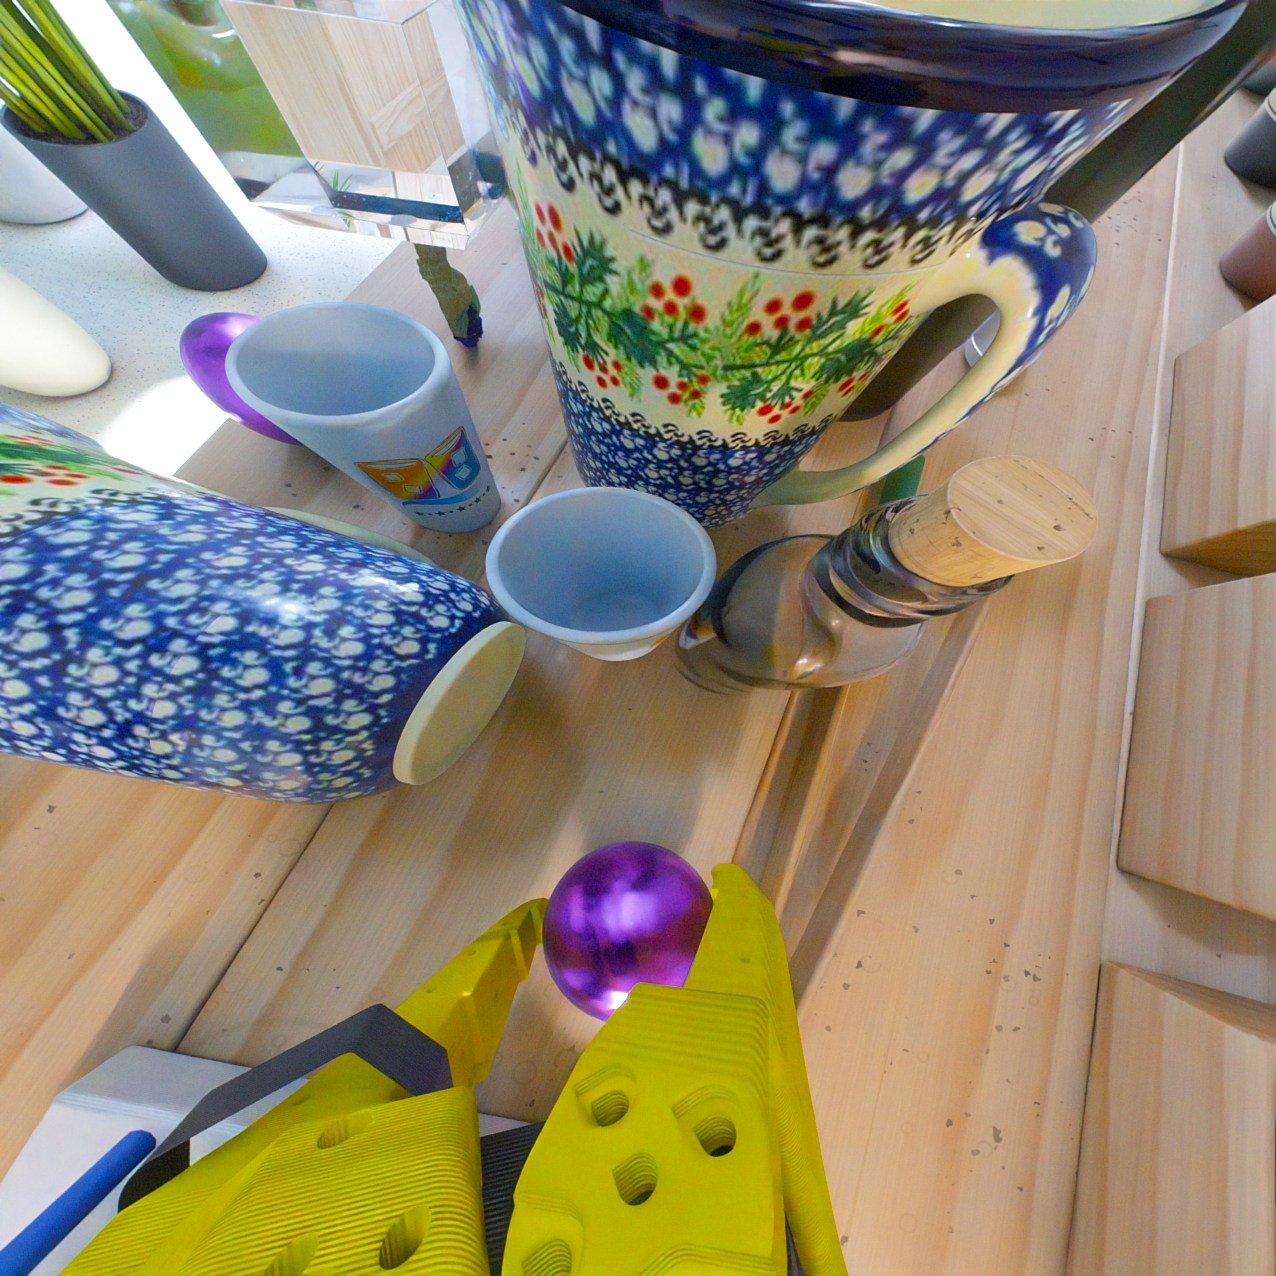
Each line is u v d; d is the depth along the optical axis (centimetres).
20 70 86.5
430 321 16.2
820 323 5.5
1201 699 12.4
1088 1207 9.9
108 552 5.3
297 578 6.0
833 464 15.8
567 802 11.8
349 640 5.8
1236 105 26.1
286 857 10.9
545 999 10.5
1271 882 9.7
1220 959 12.0
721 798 12.1
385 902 10.8
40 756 5.7
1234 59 6.9
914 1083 10.6
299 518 11.7
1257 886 9.8
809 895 11.6
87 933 10.1
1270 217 19.1
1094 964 11.7
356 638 5.8
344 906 10.7
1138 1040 10.4
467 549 13.7
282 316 8.4
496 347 16.1
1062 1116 10.6
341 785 6.4
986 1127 10.5
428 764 8.3
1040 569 15.2
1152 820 12.1
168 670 5.1
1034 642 14.4
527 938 8.8
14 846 10.5
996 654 14.1
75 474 6.1
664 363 6.3
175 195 107.3
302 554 6.4
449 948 10.6
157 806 11.0
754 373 6.3
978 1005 11.2
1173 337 19.4
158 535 5.7
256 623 5.4
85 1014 9.7
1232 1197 8.3
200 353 10.4
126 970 10.0
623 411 7.8
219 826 10.9
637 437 8.4
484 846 11.3
